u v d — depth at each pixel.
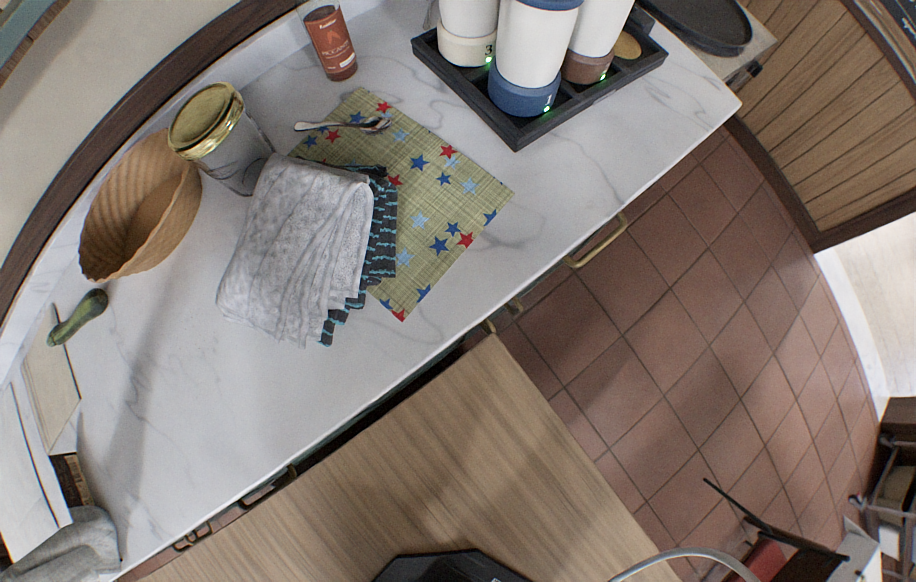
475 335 1.278
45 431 0.337
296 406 0.352
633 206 1.356
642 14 0.401
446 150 0.398
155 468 0.338
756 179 1.382
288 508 0.333
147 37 0.282
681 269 1.305
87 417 0.348
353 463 0.342
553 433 0.344
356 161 0.398
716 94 0.418
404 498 0.335
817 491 1.077
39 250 0.336
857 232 0.973
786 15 0.745
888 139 0.616
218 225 0.392
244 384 0.357
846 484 1.059
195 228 0.393
